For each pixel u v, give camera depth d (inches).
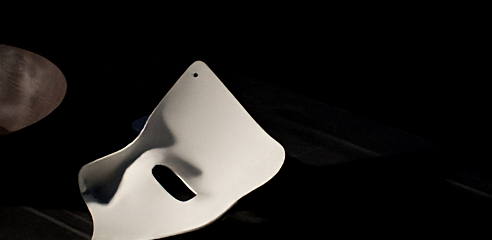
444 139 113.68
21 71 36.43
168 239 28.30
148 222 31.19
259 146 32.23
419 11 134.19
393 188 33.85
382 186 33.92
